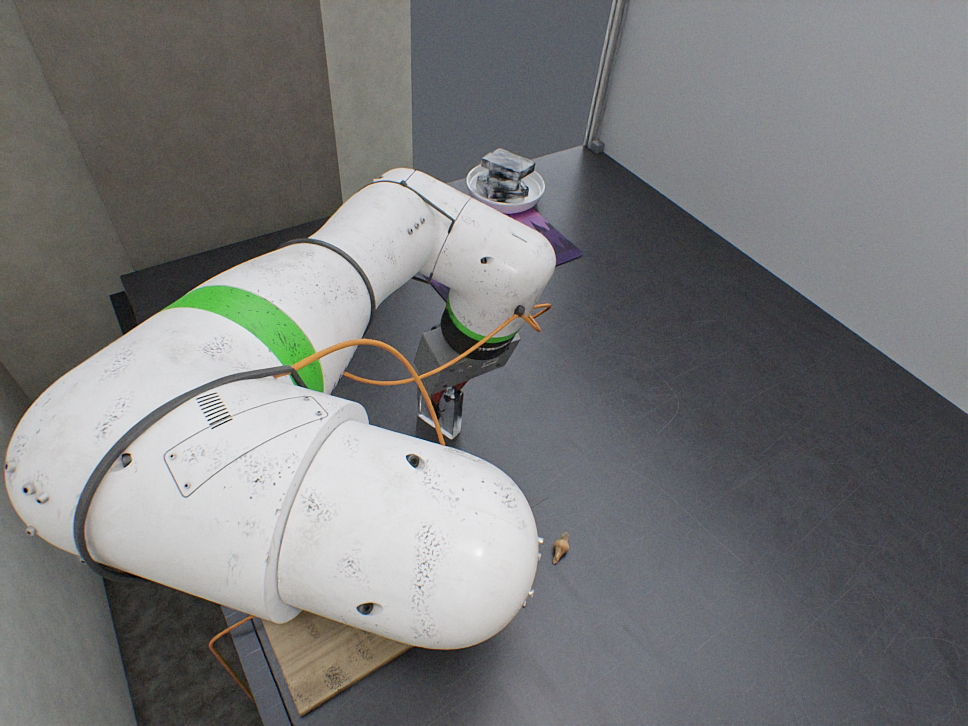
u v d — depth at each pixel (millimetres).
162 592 1723
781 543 973
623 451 1072
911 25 1037
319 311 434
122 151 1177
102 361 331
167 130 1196
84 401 308
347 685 781
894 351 1269
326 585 291
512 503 302
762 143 1350
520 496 315
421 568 282
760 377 1217
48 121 1341
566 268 1405
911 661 863
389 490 295
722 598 906
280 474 288
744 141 1386
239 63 1187
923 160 1096
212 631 1663
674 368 1216
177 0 1065
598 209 1579
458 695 793
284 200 1438
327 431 315
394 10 1596
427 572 281
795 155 1296
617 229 1525
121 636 1637
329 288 458
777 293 1400
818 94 1210
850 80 1150
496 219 673
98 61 1061
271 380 346
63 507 299
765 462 1078
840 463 1088
